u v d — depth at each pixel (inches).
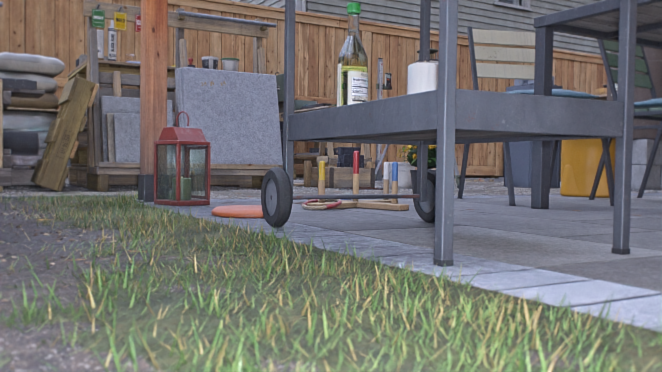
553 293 31.69
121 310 26.14
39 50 254.24
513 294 30.21
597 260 43.44
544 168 97.50
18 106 147.32
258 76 157.11
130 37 271.43
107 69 152.54
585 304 29.46
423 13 69.07
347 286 31.68
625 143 46.16
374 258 39.84
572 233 61.53
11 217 69.36
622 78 46.29
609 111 45.59
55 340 21.90
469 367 19.30
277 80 289.11
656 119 134.06
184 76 147.65
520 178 205.06
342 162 253.20
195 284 32.09
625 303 29.70
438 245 39.83
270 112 157.05
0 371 18.66
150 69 100.21
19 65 146.73
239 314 25.38
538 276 36.67
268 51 303.10
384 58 335.97
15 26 249.67
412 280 34.03
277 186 60.77
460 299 29.22
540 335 23.19
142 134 101.76
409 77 51.13
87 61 147.05
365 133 48.60
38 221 64.57
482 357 20.36
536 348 19.52
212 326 23.82
